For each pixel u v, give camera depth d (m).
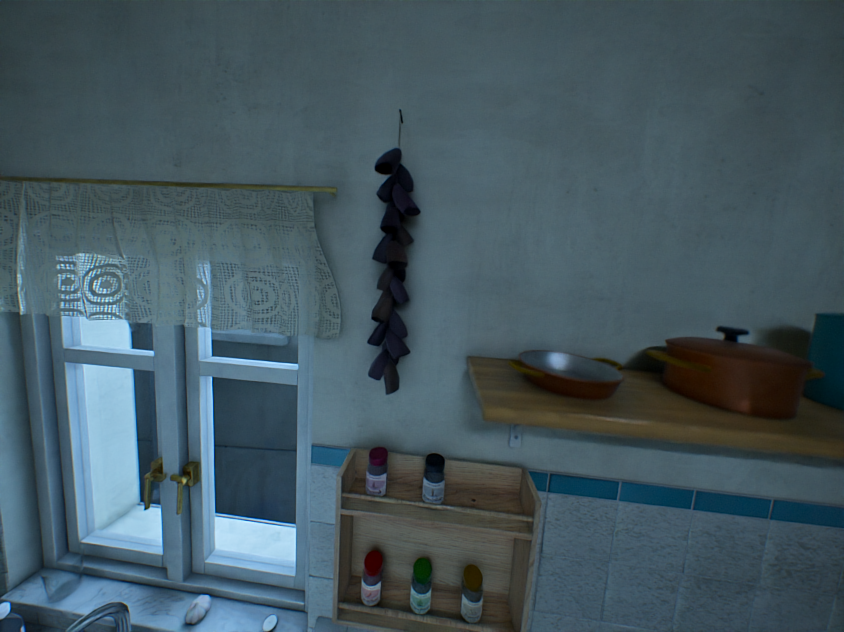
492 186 0.499
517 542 0.535
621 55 0.459
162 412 0.681
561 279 0.505
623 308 0.500
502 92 0.482
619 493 0.533
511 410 0.314
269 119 0.524
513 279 0.512
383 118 0.504
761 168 0.457
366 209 0.524
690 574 0.537
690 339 0.400
